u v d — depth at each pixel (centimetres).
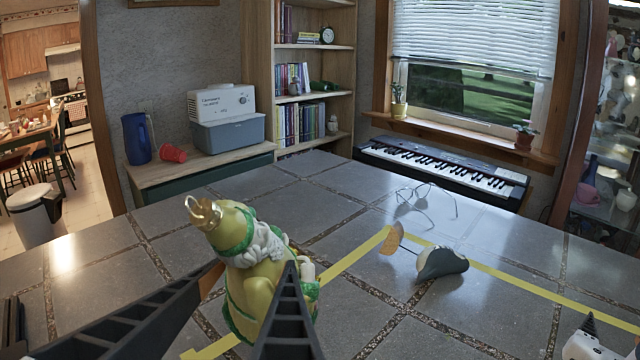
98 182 272.7
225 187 86.5
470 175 112.3
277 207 76.2
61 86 351.2
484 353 35.3
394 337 39.9
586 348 15.5
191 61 131.3
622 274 44.8
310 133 170.4
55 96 354.2
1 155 224.2
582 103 72.6
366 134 186.8
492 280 49.7
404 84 164.0
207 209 11.3
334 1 146.2
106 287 45.1
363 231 66.5
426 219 71.1
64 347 5.9
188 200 78.4
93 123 105.1
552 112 104.5
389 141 144.9
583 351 15.4
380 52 159.6
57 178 225.9
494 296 45.8
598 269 47.8
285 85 153.7
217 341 38.3
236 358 36.0
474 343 37.3
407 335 40.1
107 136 111.5
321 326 42.2
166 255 55.9
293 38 148.8
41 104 334.8
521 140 113.2
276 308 10.3
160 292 10.8
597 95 68.1
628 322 33.4
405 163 123.7
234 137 127.7
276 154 150.6
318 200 80.0
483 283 49.2
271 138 147.3
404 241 62.8
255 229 13.5
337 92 169.5
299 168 100.8
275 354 7.9
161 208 73.7
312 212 74.2
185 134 141.5
